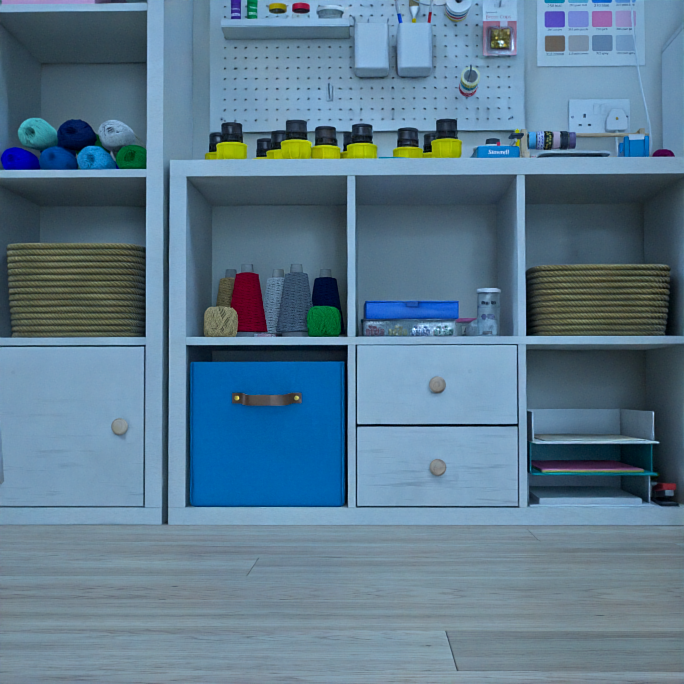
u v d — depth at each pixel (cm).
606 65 279.9
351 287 238.6
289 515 236.7
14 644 126.9
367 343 238.1
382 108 278.7
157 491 237.6
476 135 280.2
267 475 238.0
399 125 278.1
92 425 238.5
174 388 238.3
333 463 237.7
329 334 243.0
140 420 238.3
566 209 279.0
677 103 263.3
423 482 236.5
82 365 239.0
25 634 132.0
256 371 238.9
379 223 279.9
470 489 236.2
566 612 144.3
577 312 239.7
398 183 248.9
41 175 241.0
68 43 265.0
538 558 189.9
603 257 278.3
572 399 277.1
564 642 127.4
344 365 245.6
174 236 239.6
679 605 148.8
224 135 246.8
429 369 237.4
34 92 275.3
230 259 280.4
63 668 116.0
